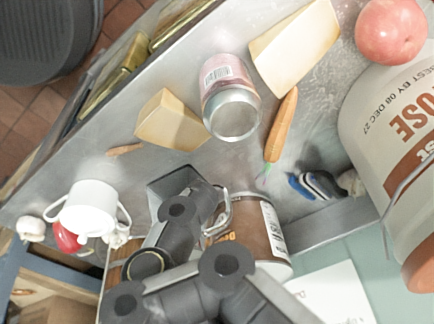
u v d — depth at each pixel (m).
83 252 0.662
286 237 0.619
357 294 0.489
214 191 0.179
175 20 0.629
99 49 1.126
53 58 0.846
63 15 0.754
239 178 0.503
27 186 0.472
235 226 0.488
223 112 0.262
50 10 0.737
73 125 0.981
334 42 0.317
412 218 0.245
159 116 0.333
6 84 0.889
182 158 0.454
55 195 0.496
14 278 0.575
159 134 0.361
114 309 0.092
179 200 0.169
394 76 0.309
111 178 0.475
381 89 0.319
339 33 0.315
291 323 0.082
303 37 0.297
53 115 1.340
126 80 0.368
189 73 0.345
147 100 0.369
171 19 0.664
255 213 0.503
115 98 0.362
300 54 0.304
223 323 0.117
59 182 0.471
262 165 0.482
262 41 0.302
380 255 0.502
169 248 0.143
